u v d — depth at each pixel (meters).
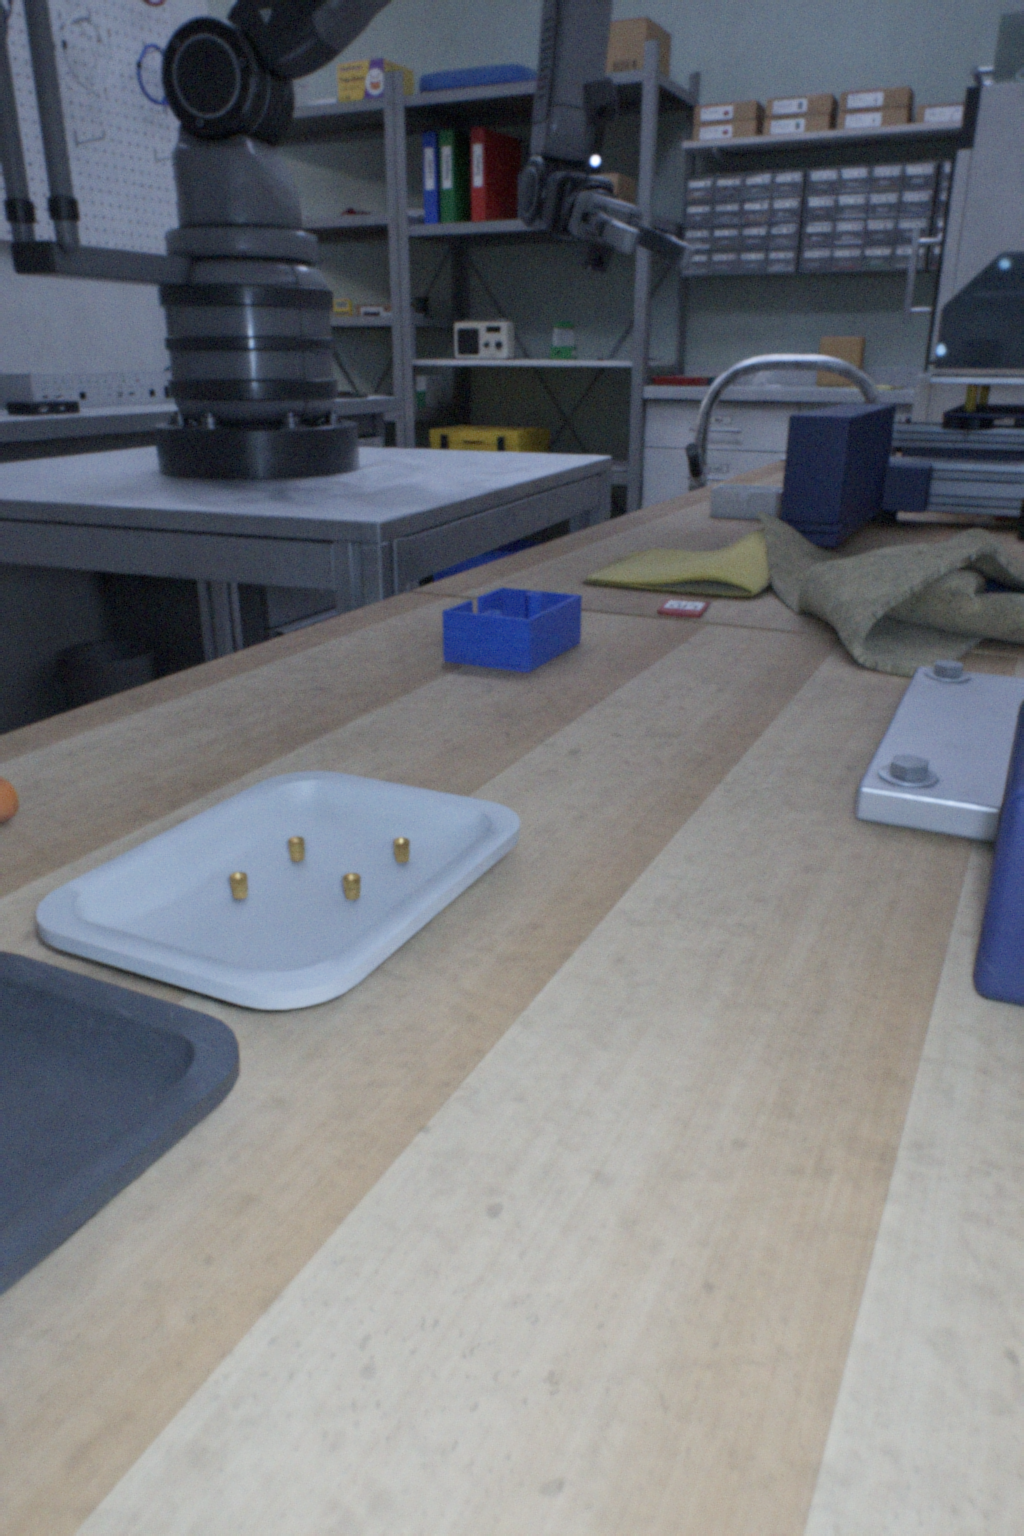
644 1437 0.141
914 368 3.499
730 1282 0.165
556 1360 0.152
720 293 3.695
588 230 0.877
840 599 0.524
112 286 2.375
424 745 0.391
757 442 3.408
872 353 3.554
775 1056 0.218
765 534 0.698
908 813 0.320
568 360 3.679
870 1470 0.137
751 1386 0.148
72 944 0.238
